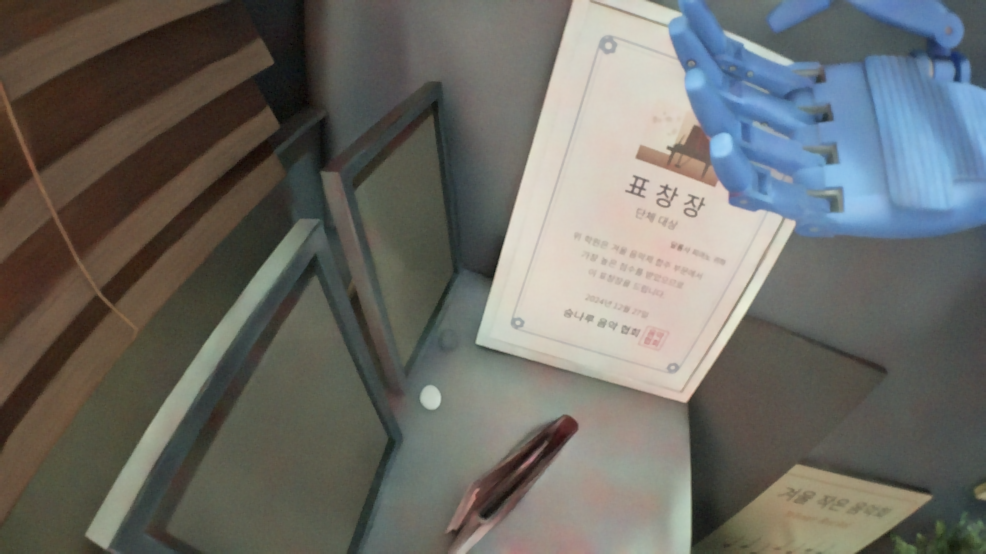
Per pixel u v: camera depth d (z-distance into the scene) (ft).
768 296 1.326
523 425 1.228
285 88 1.157
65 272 0.499
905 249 1.039
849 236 1.088
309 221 0.671
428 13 1.028
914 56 0.405
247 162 0.872
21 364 0.431
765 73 0.513
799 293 1.279
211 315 1.077
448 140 1.277
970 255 0.950
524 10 0.968
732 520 2.204
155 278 0.674
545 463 0.783
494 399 1.270
